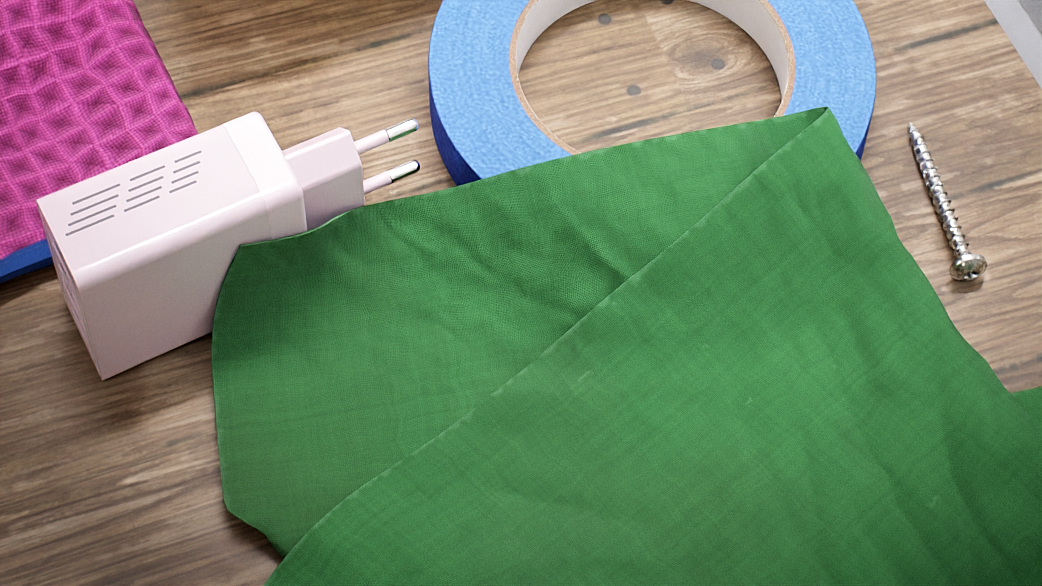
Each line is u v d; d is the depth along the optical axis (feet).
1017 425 1.735
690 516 1.706
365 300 1.820
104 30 1.964
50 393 1.769
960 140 1.965
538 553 1.669
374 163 1.924
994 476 1.717
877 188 1.927
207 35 2.011
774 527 1.703
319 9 2.036
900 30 2.045
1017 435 1.729
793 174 1.822
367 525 1.672
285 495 1.695
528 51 2.012
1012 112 1.987
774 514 1.710
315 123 1.950
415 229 1.844
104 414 1.758
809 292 1.816
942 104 1.990
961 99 1.995
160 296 1.720
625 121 1.964
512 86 1.910
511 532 1.681
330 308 1.809
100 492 1.715
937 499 1.719
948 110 1.986
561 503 1.707
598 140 1.949
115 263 1.665
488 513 1.693
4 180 1.869
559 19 2.039
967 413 1.748
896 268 1.821
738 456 1.740
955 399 1.757
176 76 1.979
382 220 1.834
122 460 1.733
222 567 1.678
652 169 1.824
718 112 1.975
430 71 1.918
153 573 1.674
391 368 1.788
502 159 1.859
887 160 1.947
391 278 1.831
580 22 2.037
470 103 1.896
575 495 1.713
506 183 1.832
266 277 1.765
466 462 1.728
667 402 1.771
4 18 1.939
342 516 1.678
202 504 1.710
